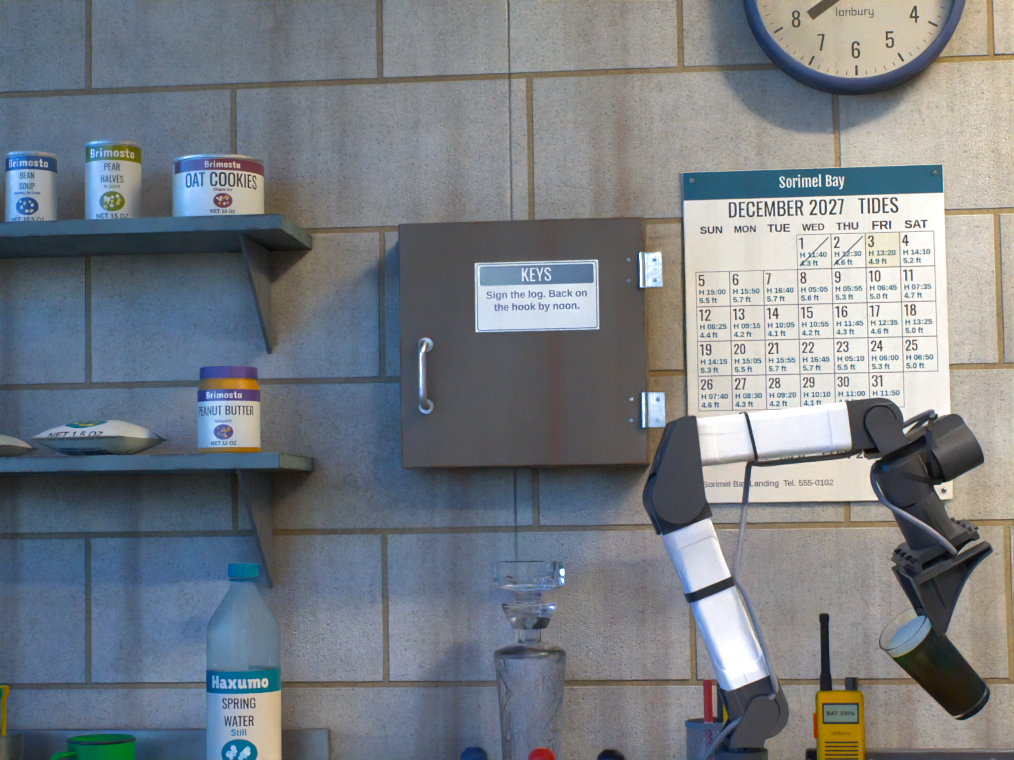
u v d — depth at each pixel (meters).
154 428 2.637
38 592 2.638
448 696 2.571
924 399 2.529
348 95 2.640
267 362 2.627
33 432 2.654
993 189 2.542
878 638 2.518
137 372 2.645
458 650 2.574
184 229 2.445
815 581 2.532
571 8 2.617
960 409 2.527
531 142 2.610
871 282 2.546
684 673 2.541
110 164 2.523
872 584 2.524
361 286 2.621
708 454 2.247
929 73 2.561
